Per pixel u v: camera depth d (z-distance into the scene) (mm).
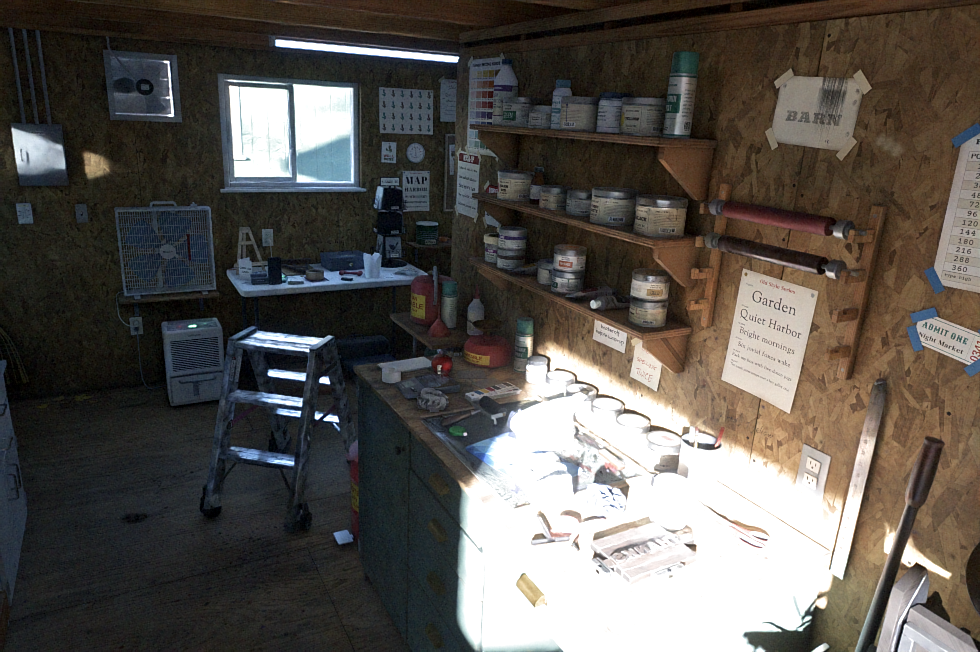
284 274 4404
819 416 1510
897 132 1301
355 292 4985
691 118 1645
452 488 1809
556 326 2396
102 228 4104
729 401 1733
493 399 2227
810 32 1438
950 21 1202
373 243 4946
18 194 3860
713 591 1360
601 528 1551
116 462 3492
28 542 2836
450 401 2194
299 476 2966
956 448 1263
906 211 1300
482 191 2775
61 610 2472
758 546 1504
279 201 4551
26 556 2750
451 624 1909
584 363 2270
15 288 3977
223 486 3323
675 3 1768
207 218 4277
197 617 2472
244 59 4216
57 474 3354
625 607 1302
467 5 2498
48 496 3167
